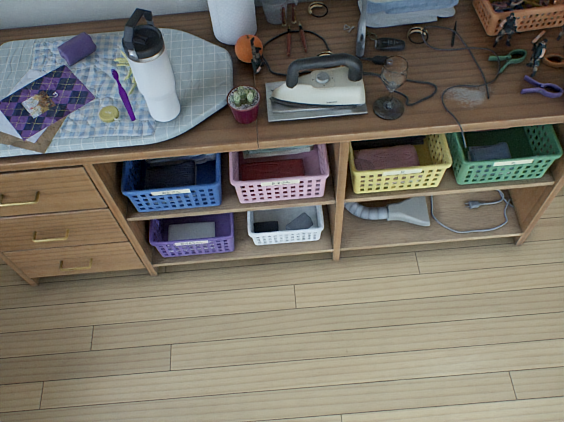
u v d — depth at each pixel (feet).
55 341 6.294
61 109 4.635
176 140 4.551
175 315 6.376
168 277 6.626
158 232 6.401
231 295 6.464
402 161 5.561
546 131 5.368
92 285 6.627
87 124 4.550
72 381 6.050
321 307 6.330
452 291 6.343
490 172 5.340
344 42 5.026
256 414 5.769
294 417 5.734
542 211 5.913
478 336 6.062
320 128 4.533
